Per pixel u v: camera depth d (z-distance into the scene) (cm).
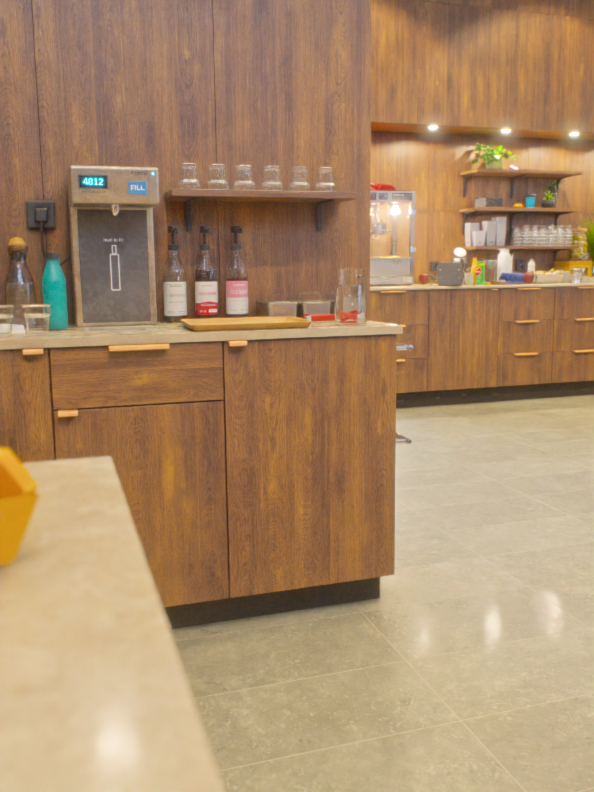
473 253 666.8
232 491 226.7
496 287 592.2
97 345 207.9
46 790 24.3
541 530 317.6
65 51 240.9
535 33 614.7
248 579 232.3
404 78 587.3
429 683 202.6
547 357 617.8
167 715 28.3
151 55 248.7
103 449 213.5
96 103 245.8
